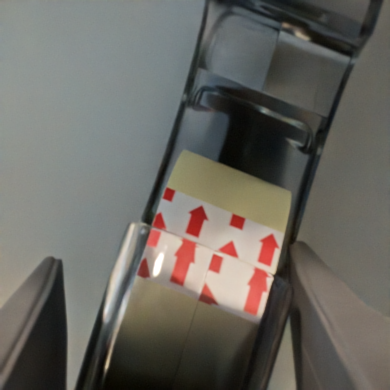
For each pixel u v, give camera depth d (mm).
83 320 216
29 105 204
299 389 152
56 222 210
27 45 201
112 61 200
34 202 210
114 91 201
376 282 205
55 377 148
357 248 203
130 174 205
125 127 203
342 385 119
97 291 213
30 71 202
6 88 204
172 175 156
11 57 202
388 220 201
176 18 196
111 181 206
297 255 154
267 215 156
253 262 149
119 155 205
